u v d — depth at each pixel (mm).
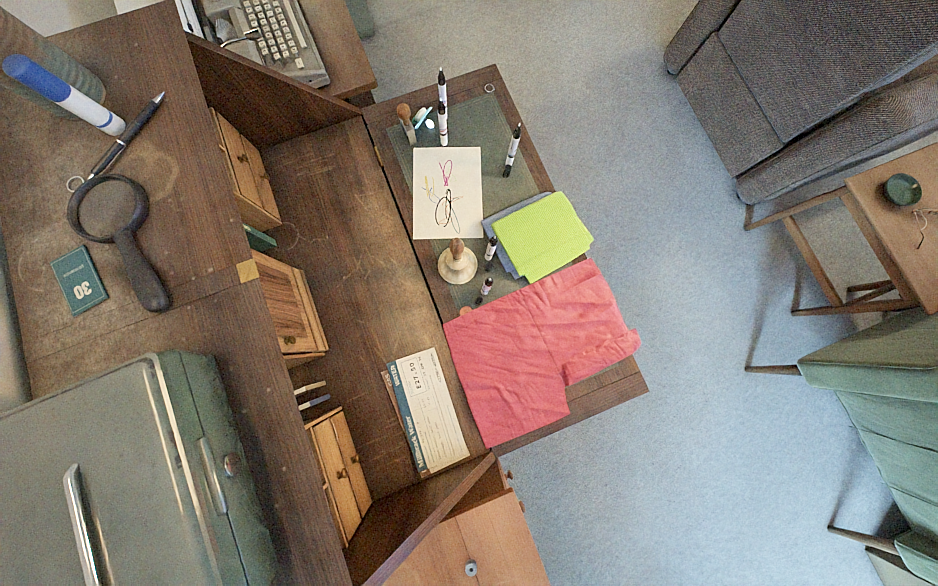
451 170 719
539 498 1307
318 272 680
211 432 316
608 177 1532
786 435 1353
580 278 682
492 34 1654
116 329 375
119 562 263
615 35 1658
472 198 709
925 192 1064
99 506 270
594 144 1559
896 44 848
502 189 714
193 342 373
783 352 1407
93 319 376
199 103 422
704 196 1521
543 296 675
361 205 705
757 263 1471
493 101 749
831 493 1318
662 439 1346
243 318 378
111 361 369
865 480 1327
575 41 1651
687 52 1439
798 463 1335
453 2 1683
